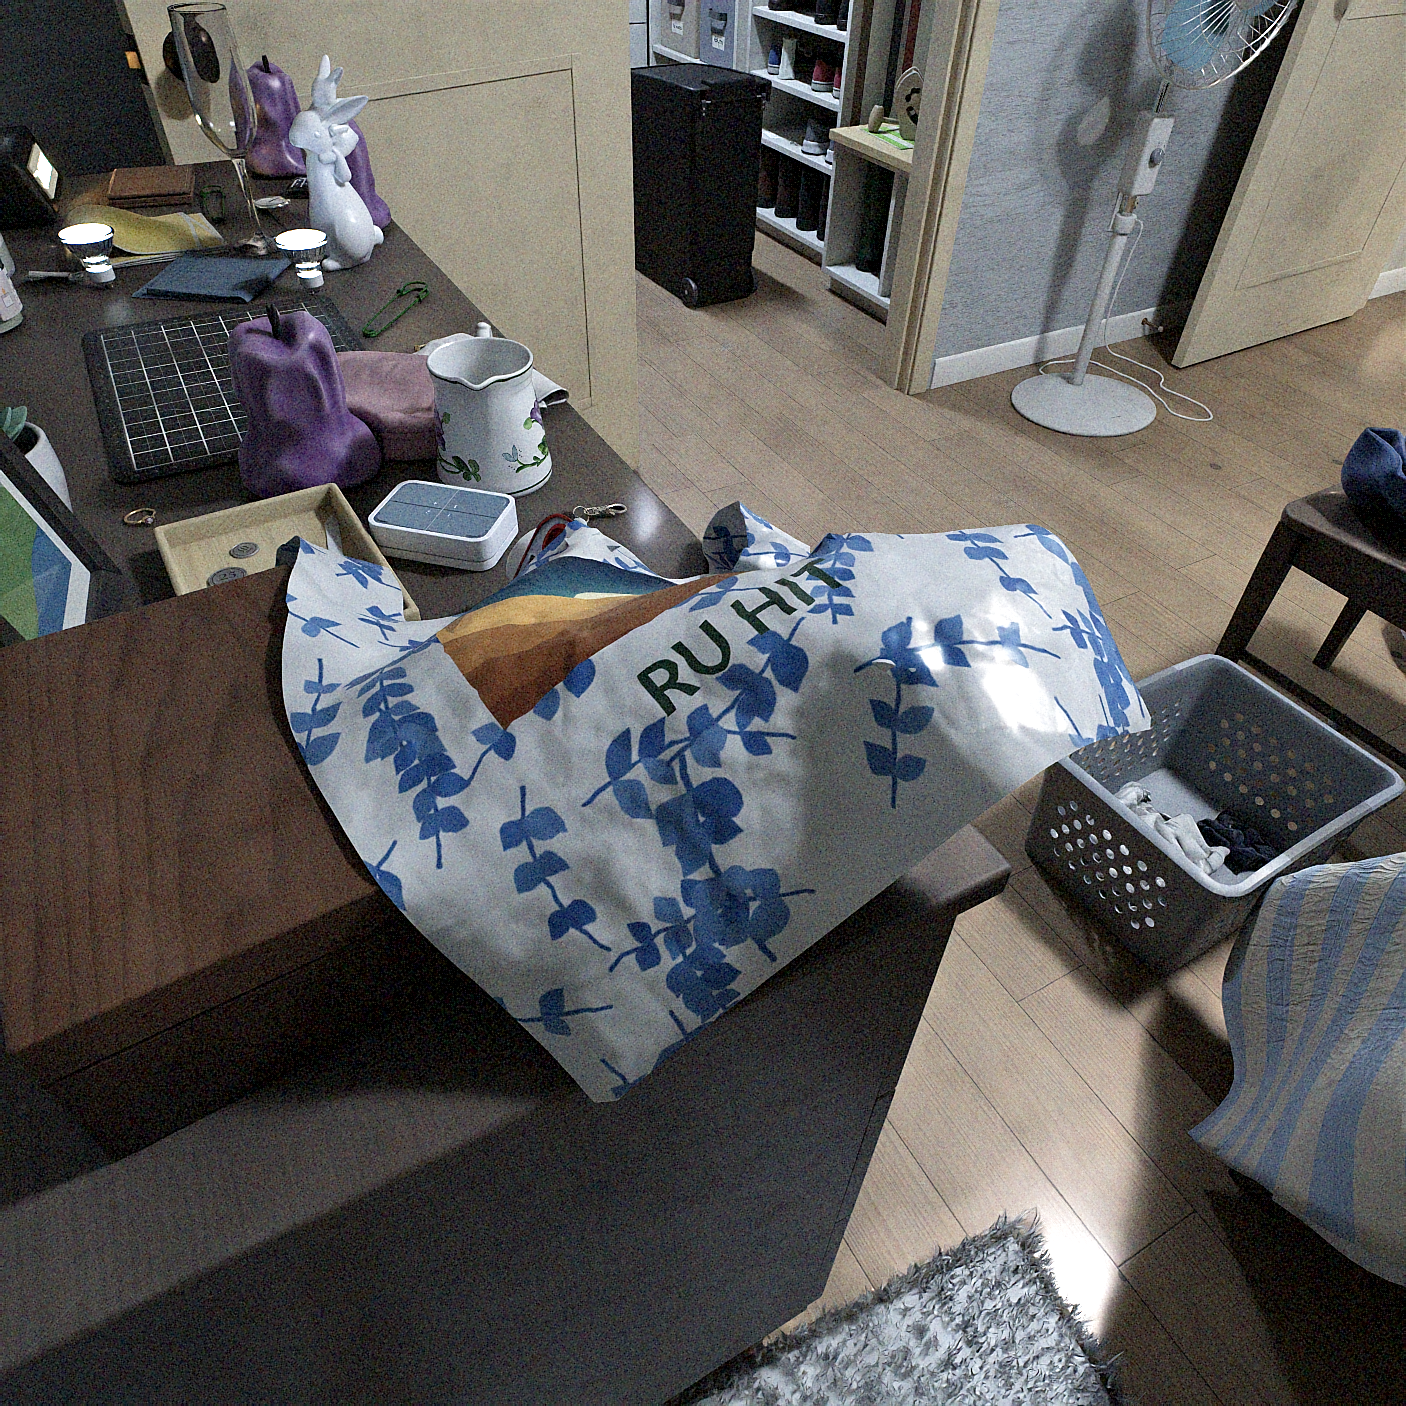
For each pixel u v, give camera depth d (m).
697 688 0.370
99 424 0.768
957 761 0.345
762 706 0.366
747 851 0.368
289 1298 0.404
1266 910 1.163
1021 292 2.645
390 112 1.513
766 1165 0.609
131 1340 0.363
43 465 0.615
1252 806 1.542
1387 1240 0.756
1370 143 2.632
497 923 0.362
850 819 0.370
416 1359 0.519
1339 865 1.065
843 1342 1.014
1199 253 2.903
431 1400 0.572
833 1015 0.508
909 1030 0.589
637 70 2.913
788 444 2.446
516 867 0.363
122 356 0.852
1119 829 1.309
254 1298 0.389
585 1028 0.374
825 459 2.396
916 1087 1.238
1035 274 2.630
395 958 0.382
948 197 2.320
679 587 0.418
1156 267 2.848
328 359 0.657
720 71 2.854
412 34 1.477
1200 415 2.620
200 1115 0.373
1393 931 0.917
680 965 0.372
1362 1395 1.010
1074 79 2.304
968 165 2.292
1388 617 1.361
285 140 1.223
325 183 0.971
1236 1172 1.156
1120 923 1.382
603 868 0.366
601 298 1.985
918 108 2.741
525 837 0.364
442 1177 0.378
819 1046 0.526
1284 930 1.110
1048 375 2.727
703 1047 0.453
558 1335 0.615
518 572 0.570
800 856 0.369
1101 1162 1.176
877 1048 0.575
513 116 1.656
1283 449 2.493
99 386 0.809
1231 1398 1.005
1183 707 1.556
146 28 1.251
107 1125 0.348
